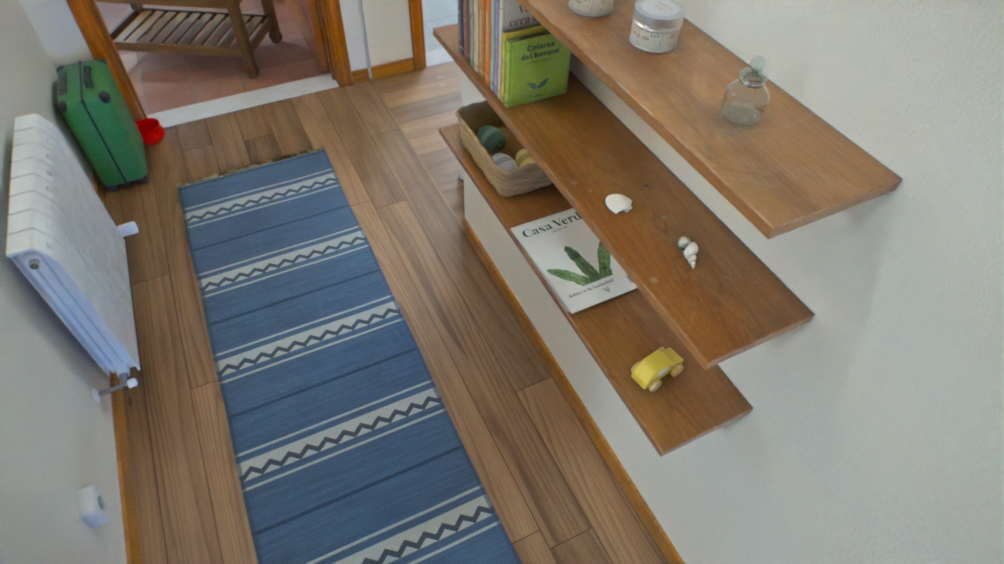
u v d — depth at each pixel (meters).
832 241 0.913
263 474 1.936
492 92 1.375
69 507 1.471
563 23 1.014
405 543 1.812
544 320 2.138
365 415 2.081
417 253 2.579
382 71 3.418
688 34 1.003
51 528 1.353
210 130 3.093
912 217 0.783
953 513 0.863
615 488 1.943
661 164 1.225
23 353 1.511
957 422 0.814
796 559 1.242
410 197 2.803
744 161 0.789
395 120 3.184
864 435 0.974
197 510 1.860
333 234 2.631
